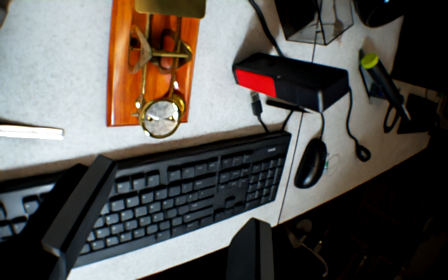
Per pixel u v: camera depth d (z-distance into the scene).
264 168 0.429
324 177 0.617
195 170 0.347
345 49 0.490
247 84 0.339
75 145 0.270
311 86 0.251
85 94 0.258
